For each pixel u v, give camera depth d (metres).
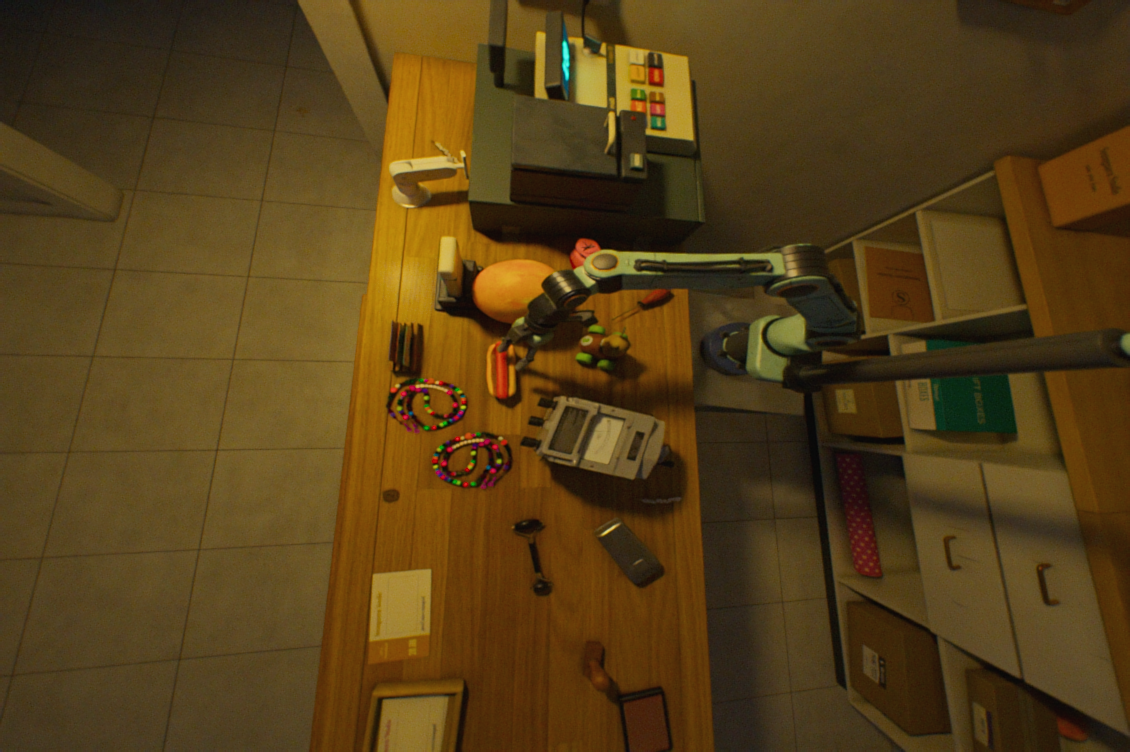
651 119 0.629
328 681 0.537
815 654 1.572
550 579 0.611
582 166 0.533
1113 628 0.821
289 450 1.387
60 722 1.146
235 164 1.550
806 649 1.570
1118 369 0.943
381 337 0.638
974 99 0.859
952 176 1.148
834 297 0.470
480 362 0.658
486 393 0.650
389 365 0.609
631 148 0.553
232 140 1.566
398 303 0.655
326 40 0.711
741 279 0.423
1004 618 1.015
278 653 1.268
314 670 1.276
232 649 1.249
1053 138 0.984
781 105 0.879
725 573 1.573
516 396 0.658
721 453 1.670
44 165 1.204
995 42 0.724
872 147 1.020
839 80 0.810
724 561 1.581
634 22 0.689
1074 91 0.836
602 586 0.623
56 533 1.229
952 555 1.136
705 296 0.946
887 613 1.446
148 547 1.263
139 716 1.179
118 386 1.335
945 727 1.275
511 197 0.599
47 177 1.213
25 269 1.354
